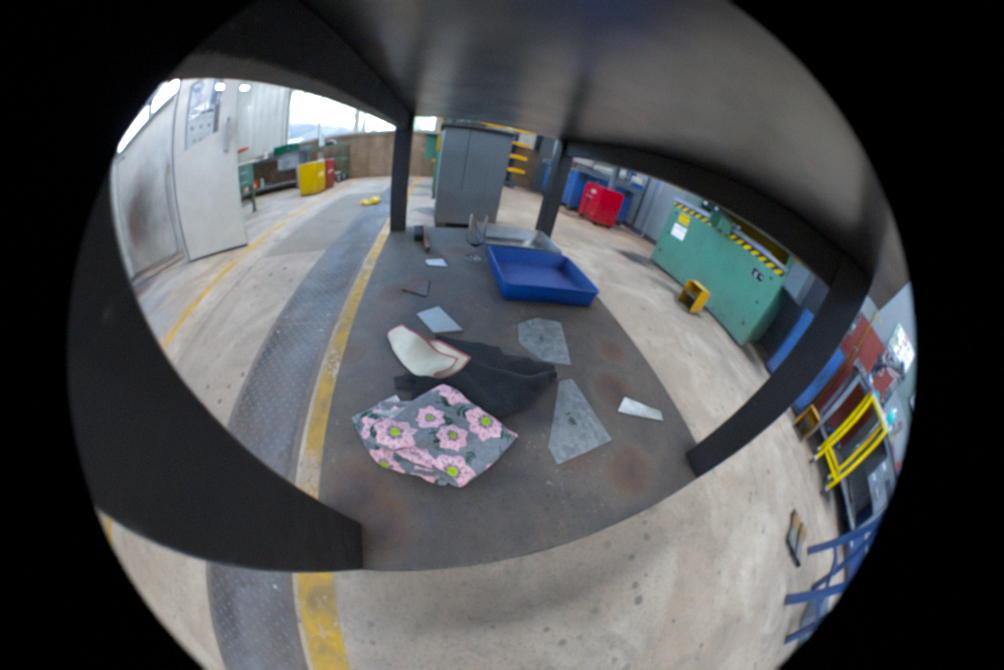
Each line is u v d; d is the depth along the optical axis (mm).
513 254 989
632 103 226
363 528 294
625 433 507
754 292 1352
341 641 215
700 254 1905
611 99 246
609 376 633
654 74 113
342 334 867
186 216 806
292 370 701
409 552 285
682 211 2002
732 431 356
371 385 487
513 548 316
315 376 710
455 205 1725
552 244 1150
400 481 365
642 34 54
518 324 718
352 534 252
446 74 272
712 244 1729
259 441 500
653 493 402
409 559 277
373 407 451
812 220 120
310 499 170
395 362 543
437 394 463
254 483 97
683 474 437
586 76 191
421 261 910
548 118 552
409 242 1035
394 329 581
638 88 166
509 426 481
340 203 2316
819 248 133
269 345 747
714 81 61
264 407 577
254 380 627
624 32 62
